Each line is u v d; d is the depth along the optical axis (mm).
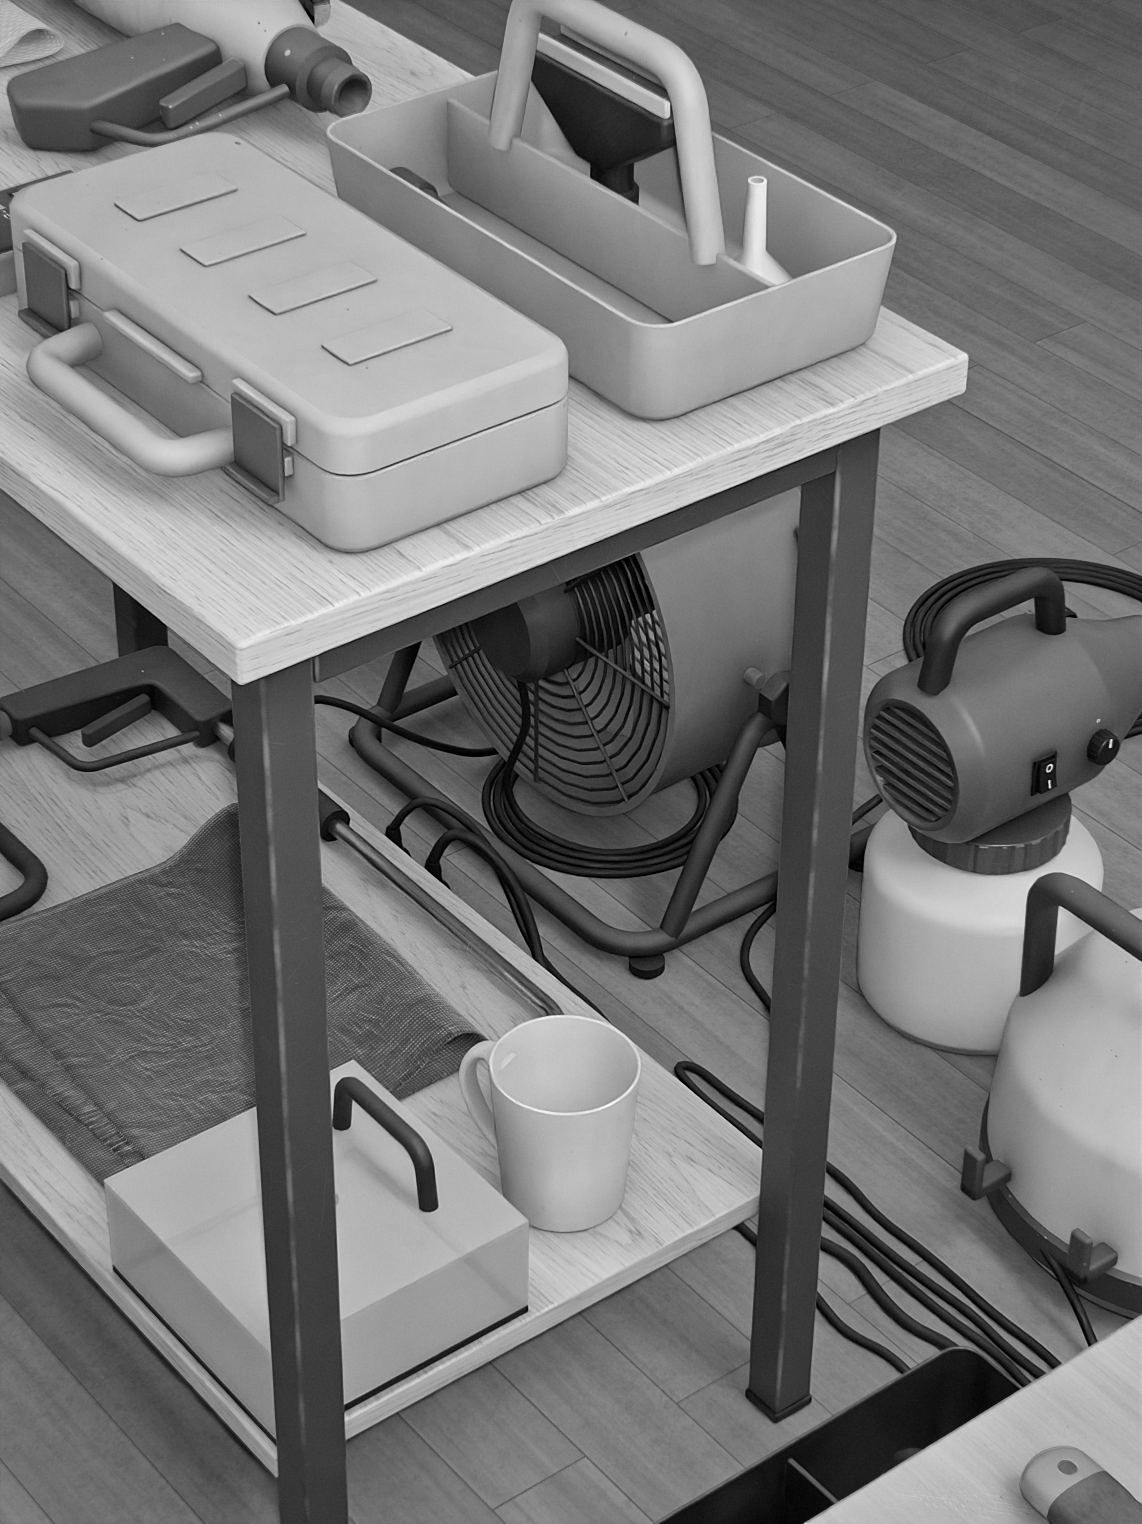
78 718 2463
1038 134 3745
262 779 1587
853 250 1721
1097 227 3558
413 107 1822
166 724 2479
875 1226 2308
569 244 1780
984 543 3037
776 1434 2150
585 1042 2054
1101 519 3073
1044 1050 2199
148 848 2355
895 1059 2452
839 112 3788
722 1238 2297
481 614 1622
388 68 1995
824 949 1938
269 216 1678
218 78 1890
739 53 3919
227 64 1900
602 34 1678
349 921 2241
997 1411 1197
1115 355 3328
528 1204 2033
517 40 1743
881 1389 2034
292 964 1657
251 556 1548
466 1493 2107
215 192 1695
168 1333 1970
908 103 3809
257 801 1601
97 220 1673
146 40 1915
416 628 1598
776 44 3941
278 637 1501
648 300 1740
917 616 2926
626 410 1655
